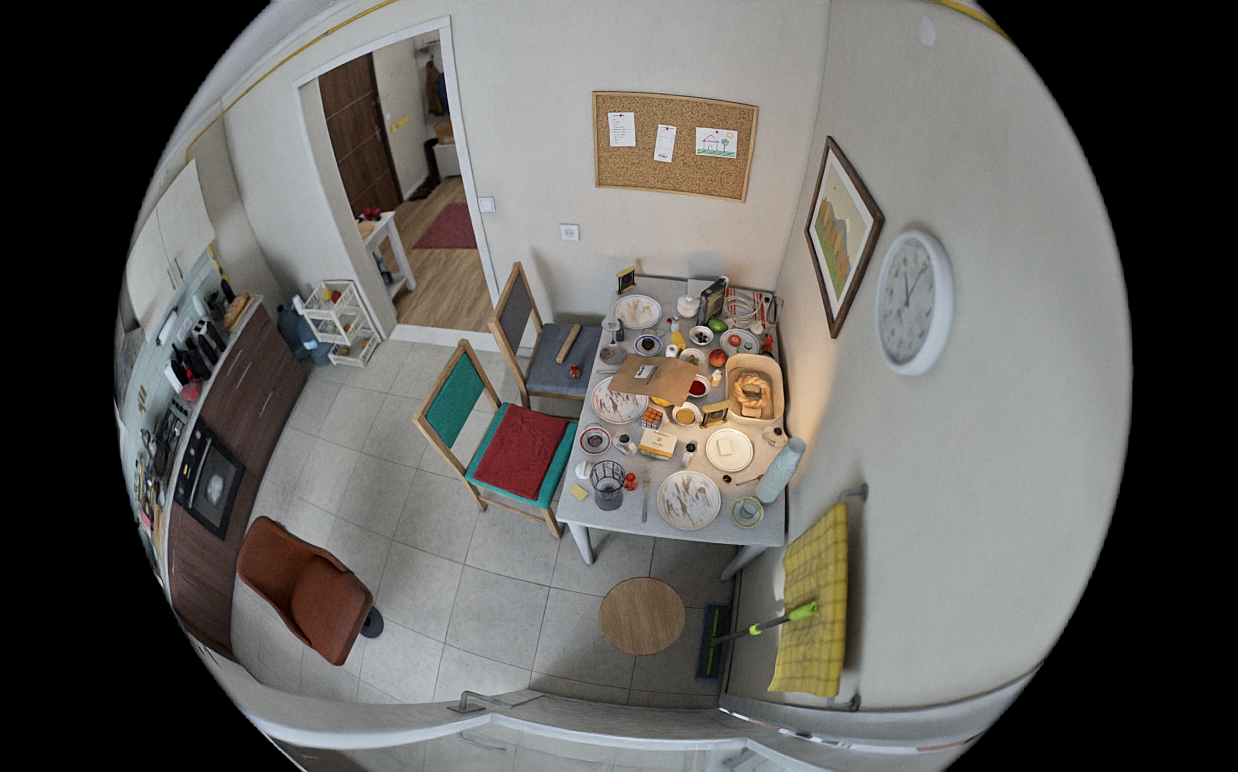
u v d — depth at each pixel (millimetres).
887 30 581
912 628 477
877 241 879
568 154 1653
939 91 468
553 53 1284
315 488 2105
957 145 467
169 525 913
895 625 534
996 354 424
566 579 1902
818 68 1144
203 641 693
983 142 381
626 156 1616
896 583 588
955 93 414
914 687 380
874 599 647
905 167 693
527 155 1674
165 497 966
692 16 1094
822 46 1061
